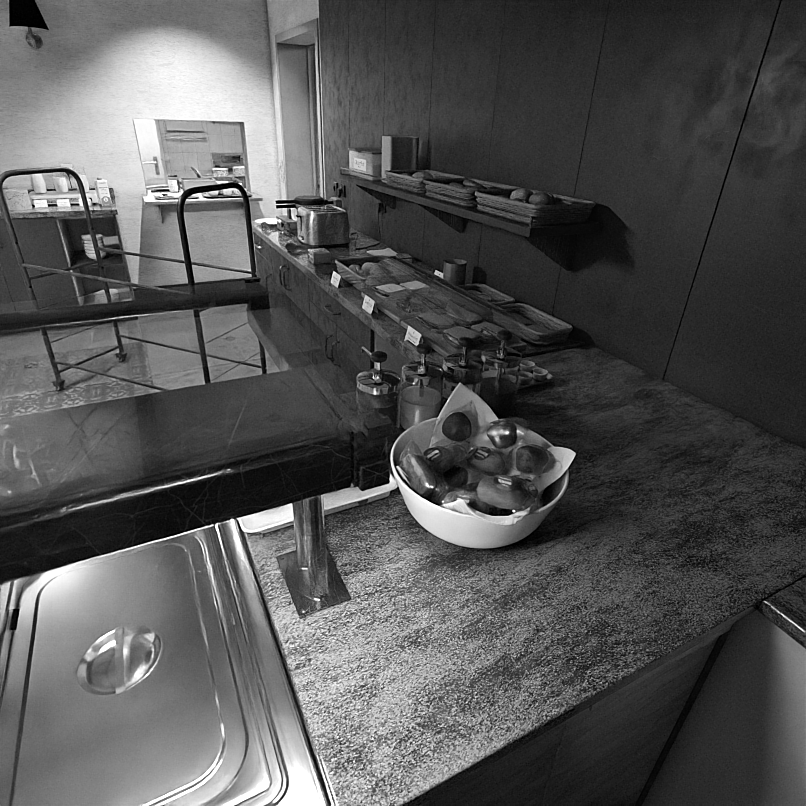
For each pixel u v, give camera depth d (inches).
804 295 47.60
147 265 187.25
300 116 178.44
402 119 105.81
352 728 25.79
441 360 65.33
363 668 28.60
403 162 96.79
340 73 128.34
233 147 318.01
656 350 62.66
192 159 311.10
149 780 24.85
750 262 51.22
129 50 158.84
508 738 25.61
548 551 36.84
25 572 15.09
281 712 27.91
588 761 36.51
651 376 63.13
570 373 63.15
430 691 27.58
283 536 37.30
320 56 137.60
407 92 102.14
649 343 63.36
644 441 50.09
